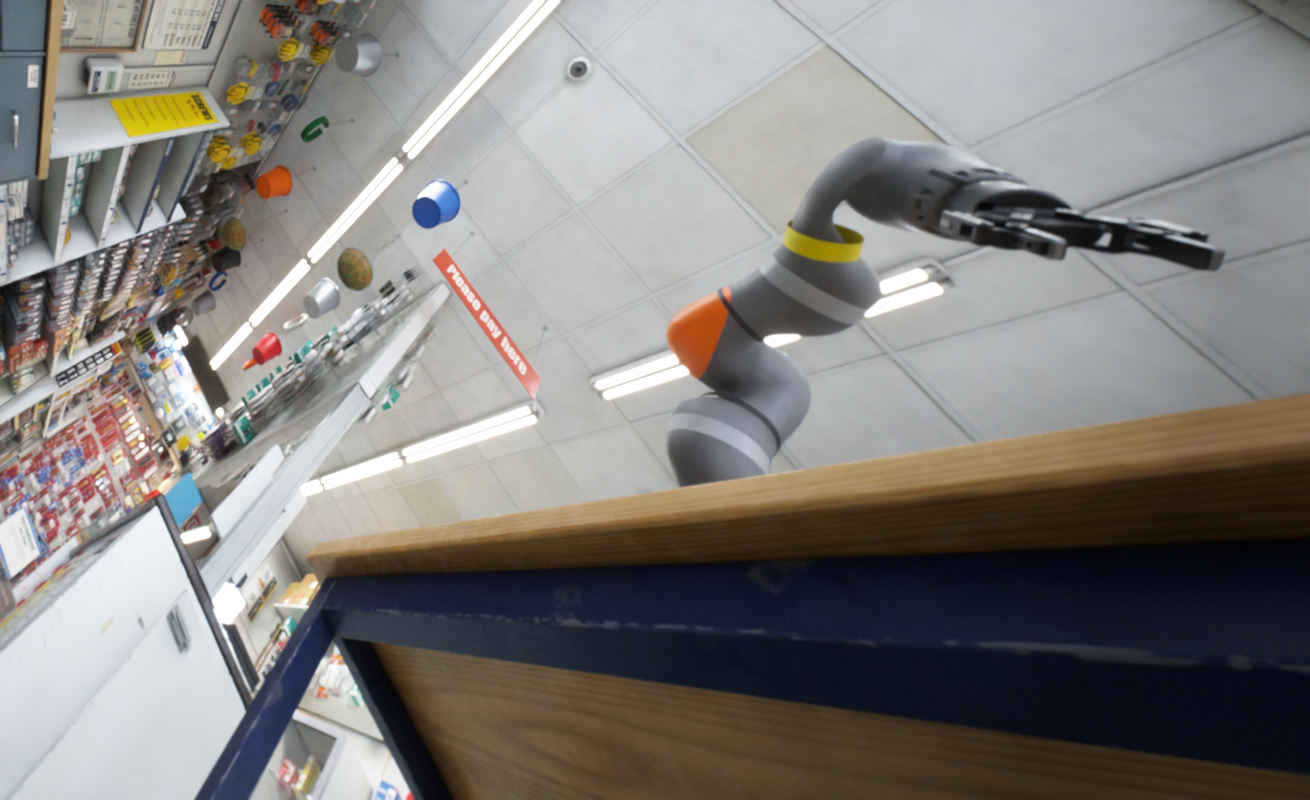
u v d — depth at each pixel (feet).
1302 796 0.567
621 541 1.107
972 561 0.701
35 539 4.227
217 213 13.770
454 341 10.622
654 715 1.149
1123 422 0.641
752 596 0.868
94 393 20.067
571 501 9.451
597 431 8.722
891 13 5.228
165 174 9.864
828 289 2.225
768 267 2.481
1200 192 4.235
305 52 9.401
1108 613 0.579
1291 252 4.011
